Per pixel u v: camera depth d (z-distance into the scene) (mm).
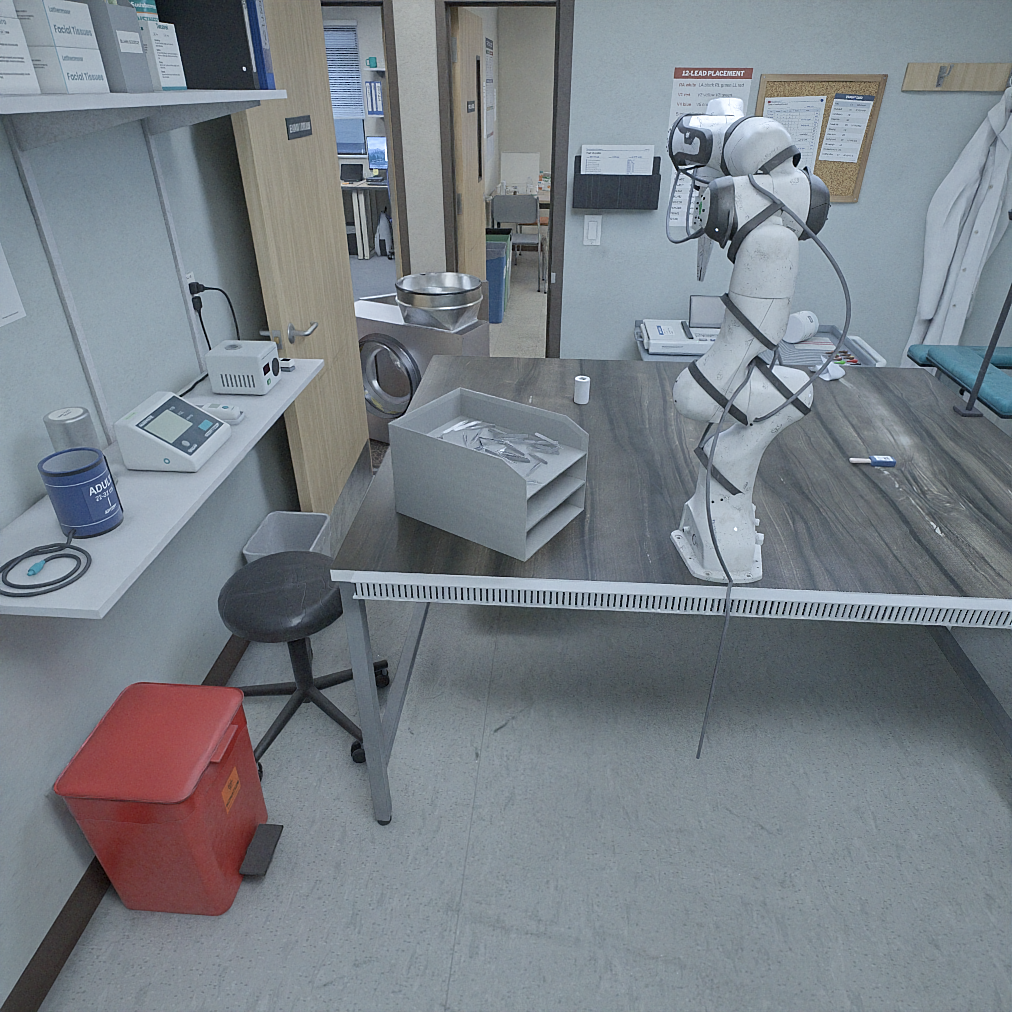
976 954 1588
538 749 2067
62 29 1088
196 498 1433
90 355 1561
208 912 1638
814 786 1964
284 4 2150
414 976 1542
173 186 1882
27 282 1385
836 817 1881
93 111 1296
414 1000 1501
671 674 2332
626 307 2992
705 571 1397
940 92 2518
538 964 1564
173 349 1914
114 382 1667
